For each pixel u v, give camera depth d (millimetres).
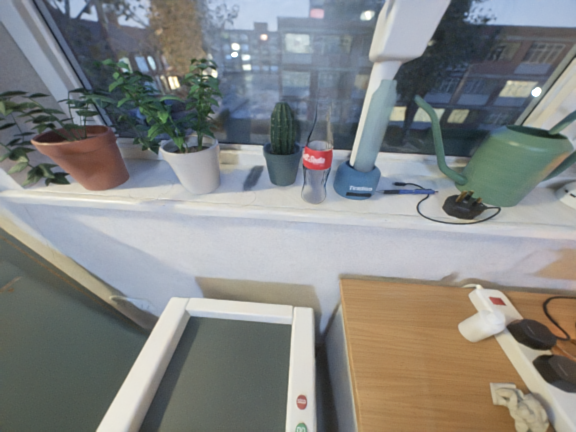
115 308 724
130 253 507
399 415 299
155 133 301
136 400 331
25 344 440
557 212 376
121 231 447
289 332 452
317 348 923
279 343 434
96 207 372
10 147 357
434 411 304
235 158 481
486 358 360
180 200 371
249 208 356
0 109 248
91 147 331
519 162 331
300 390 347
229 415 347
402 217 350
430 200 394
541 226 343
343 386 457
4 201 406
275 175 397
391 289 460
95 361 575
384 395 316
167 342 398
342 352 485
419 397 316
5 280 425
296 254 462
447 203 357
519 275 459
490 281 484
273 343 434
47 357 474
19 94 335
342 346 488
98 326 586
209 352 417
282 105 329
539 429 264
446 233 383
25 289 443
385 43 233
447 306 432
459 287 470
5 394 409
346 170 366
